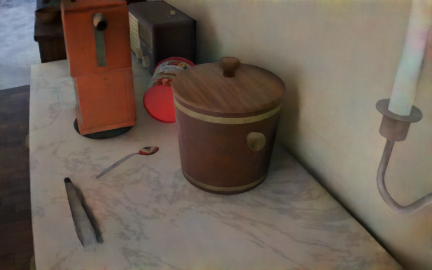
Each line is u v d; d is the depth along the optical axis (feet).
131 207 1.947
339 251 1.726
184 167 2.104
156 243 1.746
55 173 2.153
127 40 2.258
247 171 1.978
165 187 2.095
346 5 1.776
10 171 6.665
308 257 1.696
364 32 1.707
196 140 1.896
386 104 1.129
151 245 1.733
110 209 1.925
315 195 2.071
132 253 1.685
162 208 1.951
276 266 1.651
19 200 6.013
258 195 2.063
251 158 1.938
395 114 1.076
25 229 5.464
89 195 2.008
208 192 2.073
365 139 1.847
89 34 2.143
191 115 1.829
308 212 1.955
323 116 2.133
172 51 3.097
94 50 2.202
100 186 2.077
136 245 1.728
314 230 1.844
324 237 1.804
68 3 2.144
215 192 2.039
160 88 2.534
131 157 2.323
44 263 1.590
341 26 1.844
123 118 2.503
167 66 2.670
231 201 2.016
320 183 2.278
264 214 1.938
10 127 8.000
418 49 0.972
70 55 2.155
